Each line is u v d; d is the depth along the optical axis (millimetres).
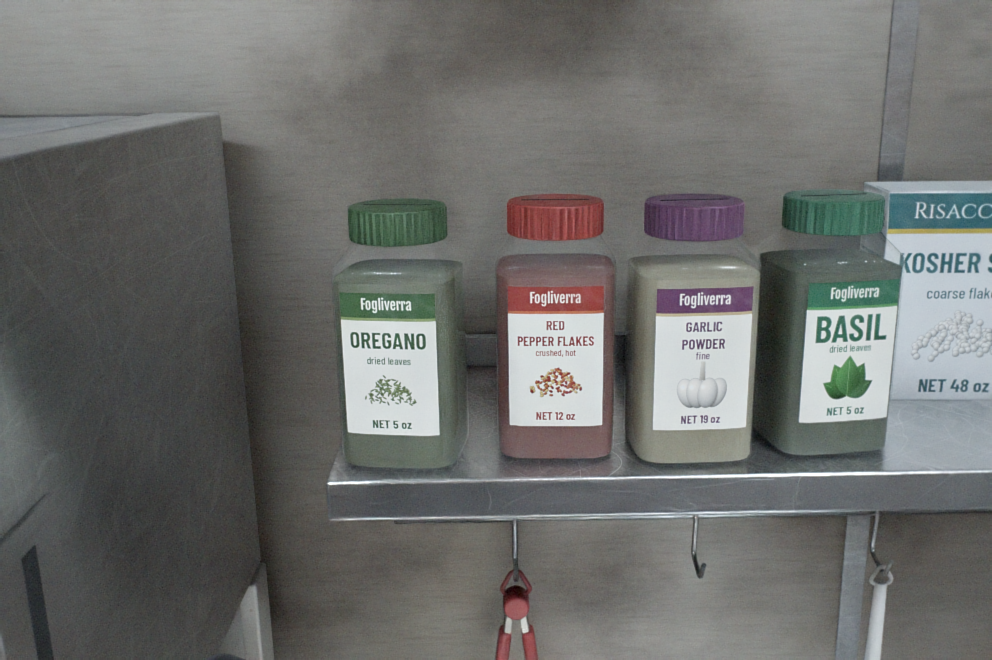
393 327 689
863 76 905
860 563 1040
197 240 771
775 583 1048
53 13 884
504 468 725
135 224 639
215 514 807
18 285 481
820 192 738
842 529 1032
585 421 722
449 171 926
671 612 1057
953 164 928
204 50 894
